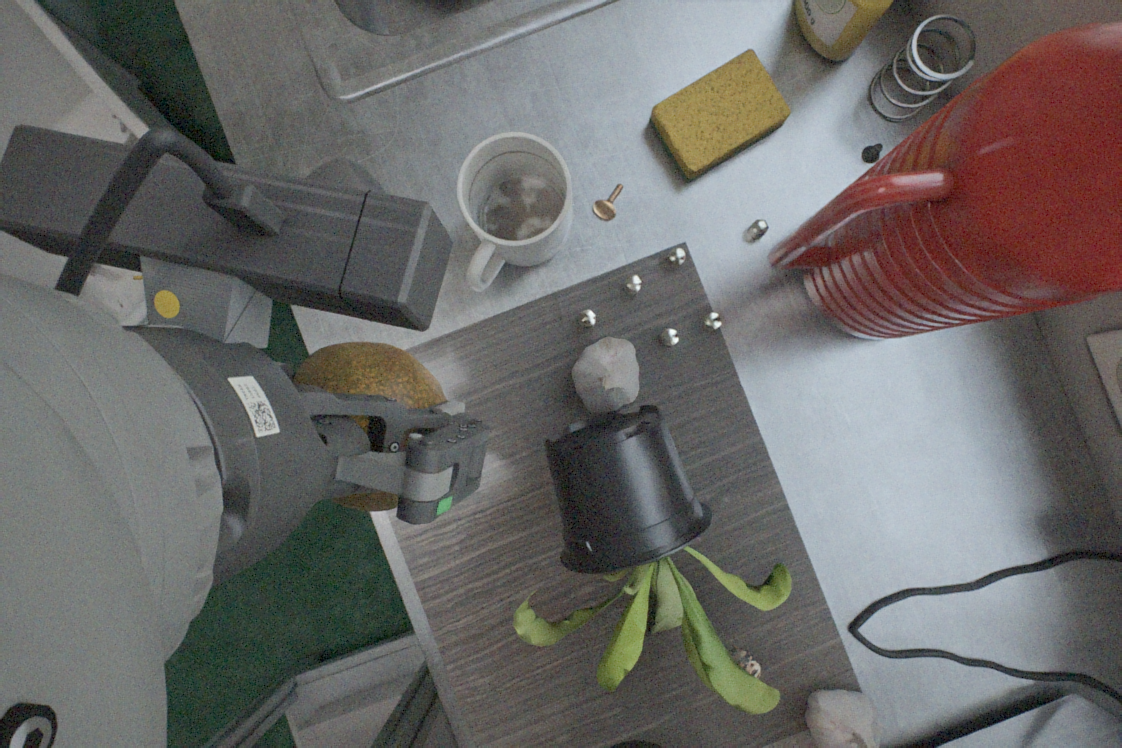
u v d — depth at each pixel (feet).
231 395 0.592
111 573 0.236
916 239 1.315
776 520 1.982
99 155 0.652
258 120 2.004
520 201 1.980
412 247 0.616
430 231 0.634
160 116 4.721
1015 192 1.058
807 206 2.000
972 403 1.991
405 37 2.000
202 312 0.647
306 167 2.001
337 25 2.001
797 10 1.984
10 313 0.390
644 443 1.626
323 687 4.286
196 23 2.009
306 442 0.676
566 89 2.006
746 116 1.905
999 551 1.983
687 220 1.999
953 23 1.876
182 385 0.497
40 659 0.188
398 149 2.002
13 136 0.662
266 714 3.951
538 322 1.992
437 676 1.976
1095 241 1.029
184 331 0.638
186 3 2.010
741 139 1.905
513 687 1.973
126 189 0.516
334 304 0.654
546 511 1.982
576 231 1.999
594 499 1.623
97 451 0.384
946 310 1.442
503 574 1.979
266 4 2.010
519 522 1.981
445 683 1.975
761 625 1.977
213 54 2.007
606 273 1.994
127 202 0.528
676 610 1.907
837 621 1.979
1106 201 0.982
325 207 0.628
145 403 0.440
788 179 2.002
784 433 1.989
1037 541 1.984
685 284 1.994
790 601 1.978
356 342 1.136
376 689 4.207
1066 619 1.980
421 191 2.000
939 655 1.959
